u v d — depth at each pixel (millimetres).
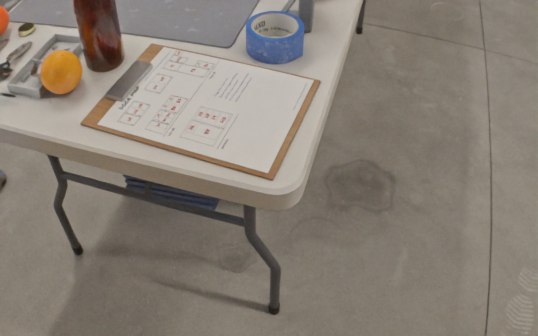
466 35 2329
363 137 1830
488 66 2161
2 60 904
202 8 1008
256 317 1352
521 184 1686
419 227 1562
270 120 779
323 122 812
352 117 1901
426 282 1427
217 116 784
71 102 814
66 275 1417
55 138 757
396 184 1682
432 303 1379
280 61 881
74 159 774
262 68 868
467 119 1911
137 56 900
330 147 1793
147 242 1510
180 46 921
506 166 1744
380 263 1473
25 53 917
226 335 1313
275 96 818
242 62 881
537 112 1958
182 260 1471
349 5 1033
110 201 1612
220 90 826
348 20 991
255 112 791
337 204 1622
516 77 2117
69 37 923
